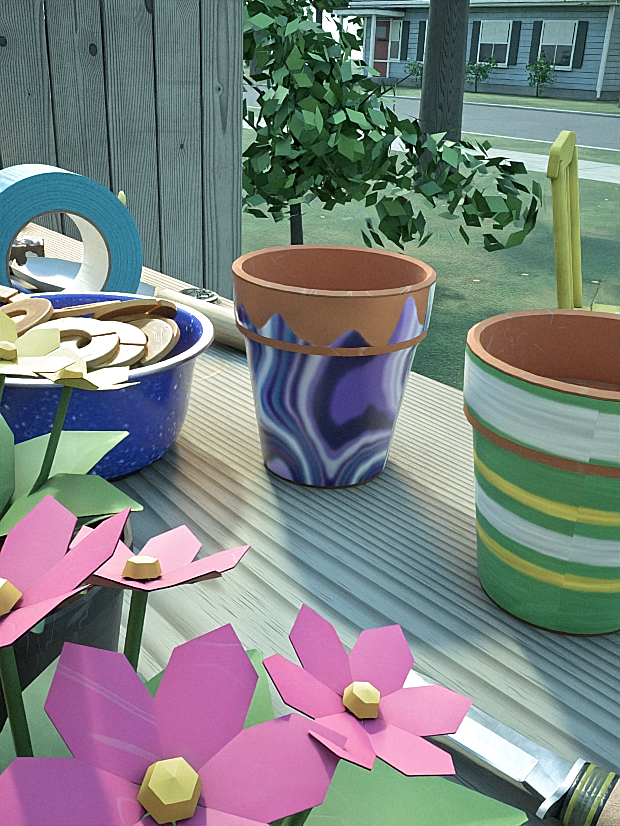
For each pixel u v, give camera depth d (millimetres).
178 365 426
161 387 436
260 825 100
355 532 413
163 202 2315
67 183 598
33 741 153
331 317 396
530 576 338
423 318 424
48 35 1967
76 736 102
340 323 398
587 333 380
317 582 373
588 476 301
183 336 507
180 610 350
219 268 2517
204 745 106
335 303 393
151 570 140
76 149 2100
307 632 124
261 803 101
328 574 379
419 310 417
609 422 288
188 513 424
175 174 2311
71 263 801
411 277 464
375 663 126
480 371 320
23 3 1905
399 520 426
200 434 511
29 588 117
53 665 170
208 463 476
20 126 1990
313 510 432
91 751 101
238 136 2408
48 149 2053
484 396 319
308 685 116
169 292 688
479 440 339
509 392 306
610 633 347
